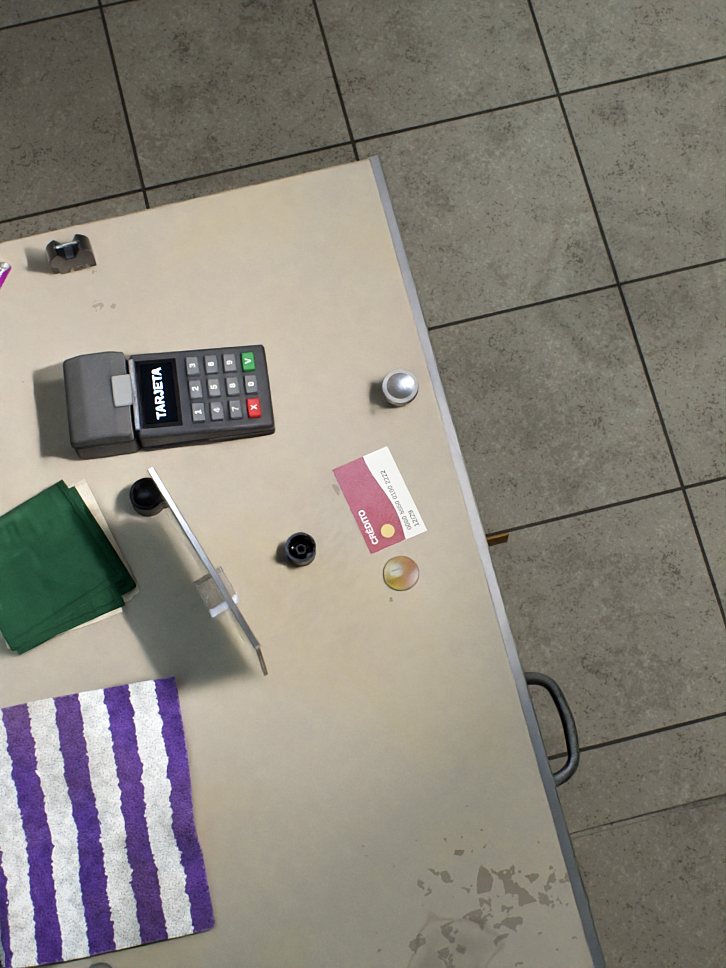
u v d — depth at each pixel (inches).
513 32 110.53
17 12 111.26
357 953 57.75
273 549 61.76
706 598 99.86
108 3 111.39
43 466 62.73
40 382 63.65
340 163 107.99
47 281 64.80
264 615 61.08
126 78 109.83
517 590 100.09
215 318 64.32
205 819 59.06
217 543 61.84
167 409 61.60
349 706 60.13
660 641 99.16
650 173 107.61
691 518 101.23
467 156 108.05
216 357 62.48
